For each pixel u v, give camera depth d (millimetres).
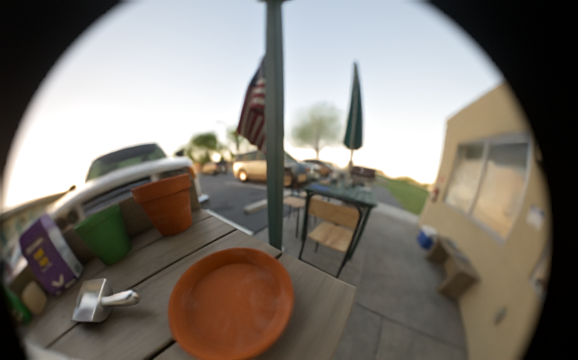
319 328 111
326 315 123
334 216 709
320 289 154
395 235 1791
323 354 87
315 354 88
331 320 117
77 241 112
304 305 136
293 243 1656
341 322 113
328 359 83
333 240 934
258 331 104
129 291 92
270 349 95
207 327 103
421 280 928
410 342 482
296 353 91
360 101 820
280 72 393
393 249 1463
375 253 1419
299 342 100
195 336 91
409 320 629
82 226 88
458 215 811
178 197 239
